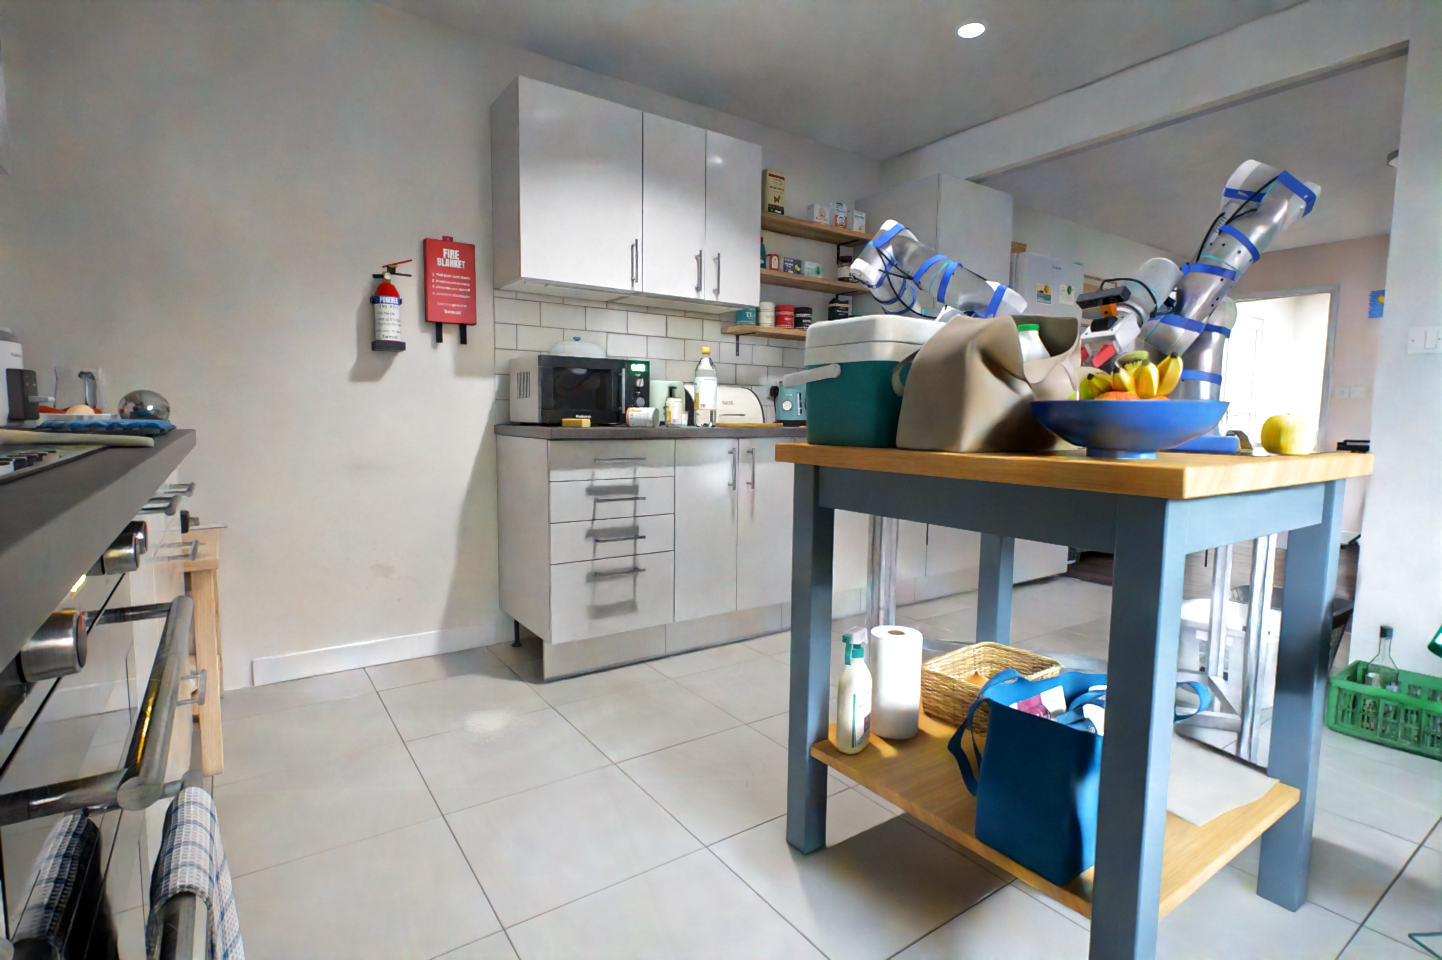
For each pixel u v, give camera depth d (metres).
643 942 1.284
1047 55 2.803
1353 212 4.839
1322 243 5.684
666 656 2.811
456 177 2.701
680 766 1.930
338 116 2.462
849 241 3.768
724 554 2.859
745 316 3.349
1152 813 0.964
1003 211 3.722
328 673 2.579
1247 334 7.160
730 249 3.063
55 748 0.468
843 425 1.389
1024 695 1.353
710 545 2.815
